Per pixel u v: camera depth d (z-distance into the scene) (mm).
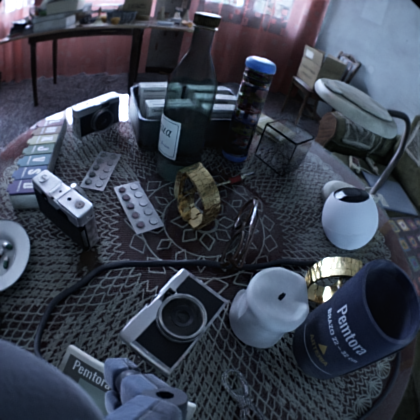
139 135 454
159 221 372
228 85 2902
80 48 2254
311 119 2765
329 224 376
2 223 289
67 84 2300
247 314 249
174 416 62
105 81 2438
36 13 1503
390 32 1432
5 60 1977
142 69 2606
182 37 2530
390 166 413
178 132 362
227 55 2569
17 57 2002
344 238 359
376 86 1805
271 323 227
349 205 349
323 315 239
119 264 307
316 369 237
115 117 512
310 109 2883
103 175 409
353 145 1367
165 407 65
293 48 2651
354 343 186
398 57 1448
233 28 2324
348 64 2117
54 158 398
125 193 395
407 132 348
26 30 1353
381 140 1360
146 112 444
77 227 280
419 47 1178
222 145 526
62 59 2285
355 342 185
